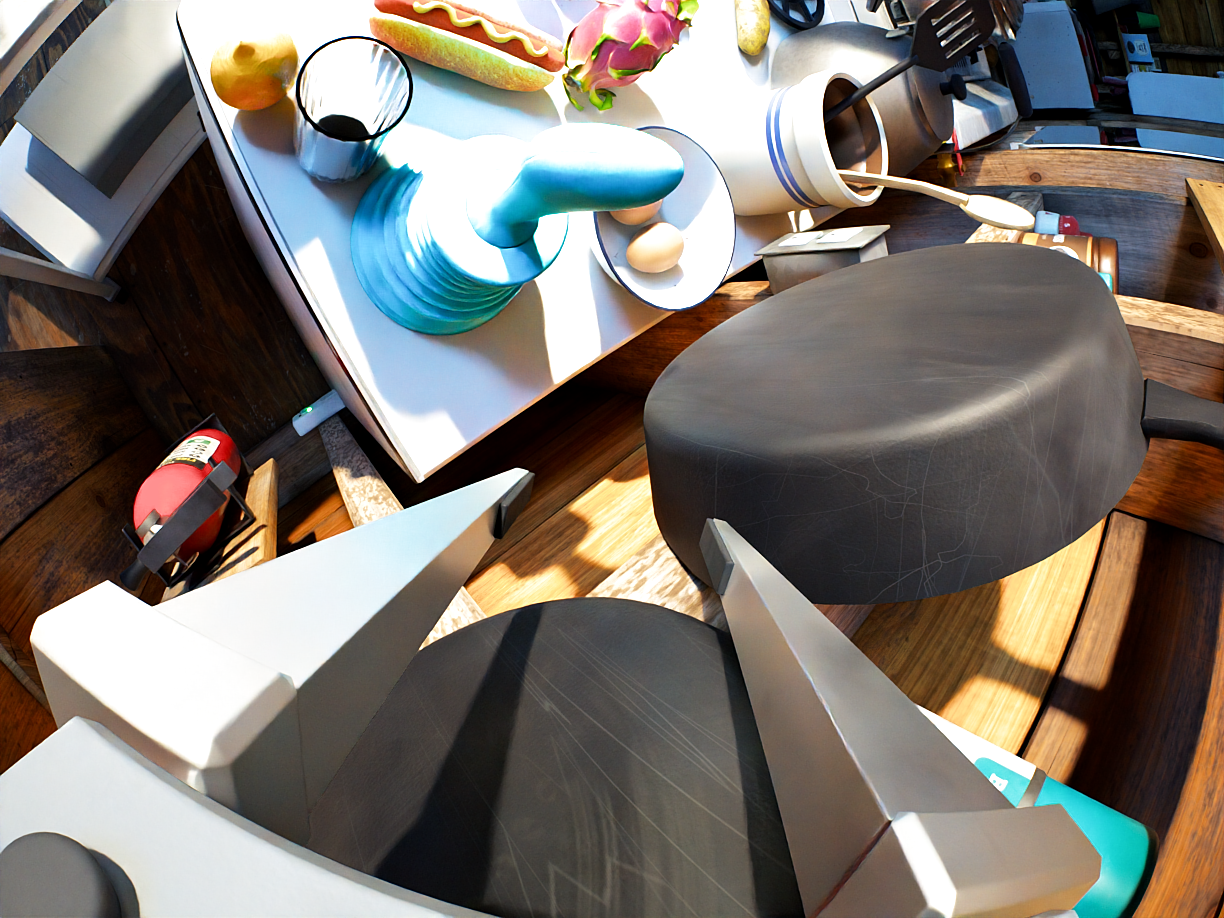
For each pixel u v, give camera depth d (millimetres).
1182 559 205
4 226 548
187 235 841
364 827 104
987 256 202
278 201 283
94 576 433
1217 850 77
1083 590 243
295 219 293
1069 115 1083
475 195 247
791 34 495
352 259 323
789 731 61
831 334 209
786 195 419
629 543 486
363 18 270
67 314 715
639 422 683
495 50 294
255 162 266
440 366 378
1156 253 349
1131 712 169
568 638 136
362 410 439
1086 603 236
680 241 419
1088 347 113
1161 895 86
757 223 528
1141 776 140
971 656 255
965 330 154
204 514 332
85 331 752
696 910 64
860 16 593
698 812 79
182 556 391
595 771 96
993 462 119
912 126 426
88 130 463
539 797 95
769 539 163
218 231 880
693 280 446
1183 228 298
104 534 502
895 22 604
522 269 275
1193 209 273
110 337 792
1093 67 816
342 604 51
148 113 522
